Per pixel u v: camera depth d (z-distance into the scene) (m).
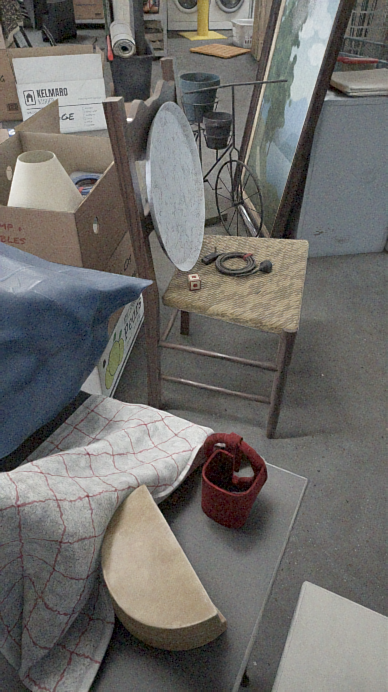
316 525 1.295
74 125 3.626
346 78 2.007
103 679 0.410
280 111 2.197
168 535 0.417
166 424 0.597
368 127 1.949
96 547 0.408
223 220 2.593
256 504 0.535
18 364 0.495
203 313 1.285
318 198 2.125
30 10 0.396
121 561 0.408
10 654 0.401
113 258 1.452
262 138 2.415
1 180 1.473
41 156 1.223
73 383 0.587
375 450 1.482
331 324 1.945
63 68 3.359
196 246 1.473
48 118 1.900
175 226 1.317
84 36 6.665
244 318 1.245
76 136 1.518
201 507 0.532
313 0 1.893
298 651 0.454
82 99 3.531
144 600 0.382
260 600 0.459
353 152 2.009
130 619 0.380
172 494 0.543
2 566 0.385
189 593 0.381
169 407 1.603
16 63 3.243
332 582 1.184
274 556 0.492
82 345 0.573
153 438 0.572
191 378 1.706
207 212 2.581
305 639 0.462
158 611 0.375
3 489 0.361
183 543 0.501
